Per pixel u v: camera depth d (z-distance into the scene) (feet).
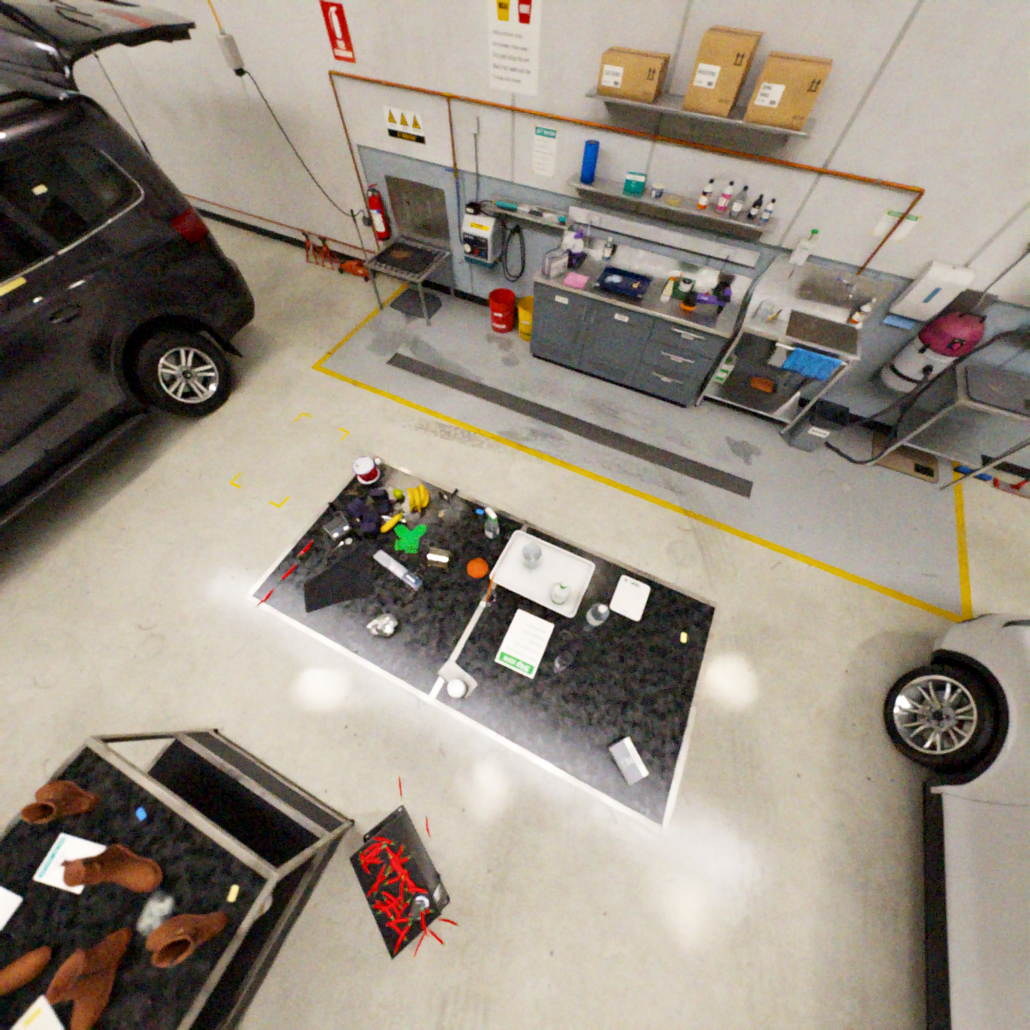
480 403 12.469
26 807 4.647
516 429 11.965
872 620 9.266
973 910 5.637
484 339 13.992
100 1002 4.249
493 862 7.010
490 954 6.444
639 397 12.716
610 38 8.059
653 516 10.551
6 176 9.907
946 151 7.350
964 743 6.616
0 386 7.856
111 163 8.281
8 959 4.465
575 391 12.800
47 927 4.597
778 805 7.488
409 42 9.547
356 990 6.222
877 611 9.375
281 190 14.782
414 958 6.407
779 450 11.737
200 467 11.083
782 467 11.428
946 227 8.123
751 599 9.468
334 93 11.112
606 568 6.917
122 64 13.452
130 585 9.379
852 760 7.869
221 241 16.848
